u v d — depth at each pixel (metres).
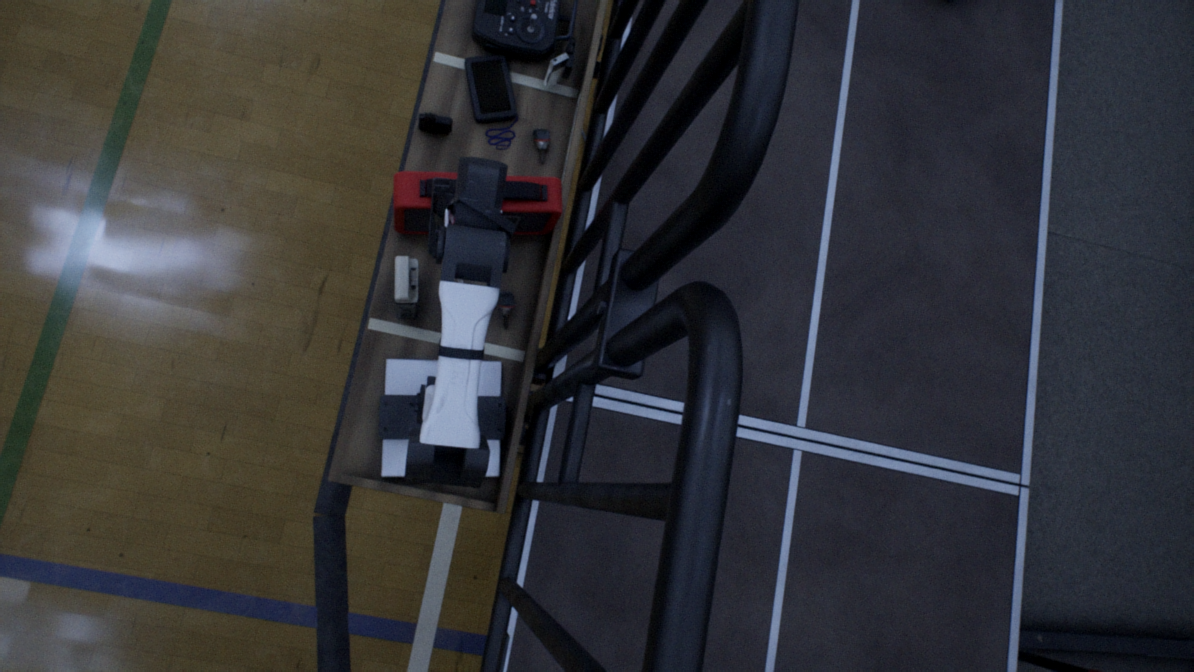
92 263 2.281
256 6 2.493
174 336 2.285
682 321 0.683
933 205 1.862
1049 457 2.687
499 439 1.417
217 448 2.253
